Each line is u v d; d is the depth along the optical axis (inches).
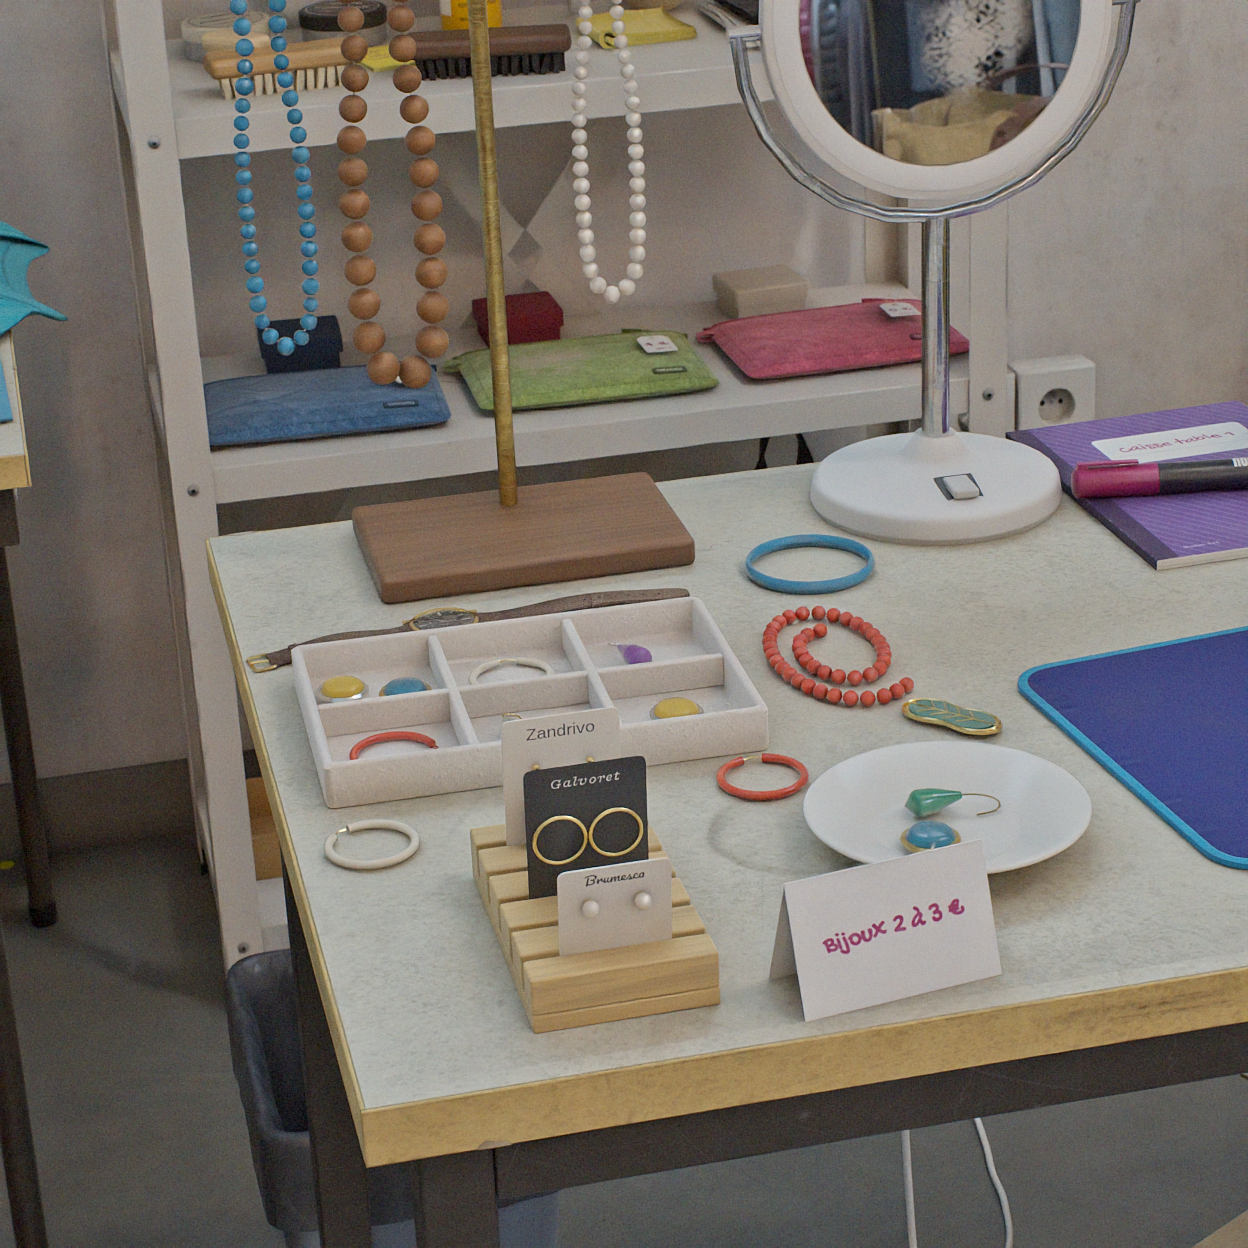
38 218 103.89
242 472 94.16
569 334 105.02
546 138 106.96
